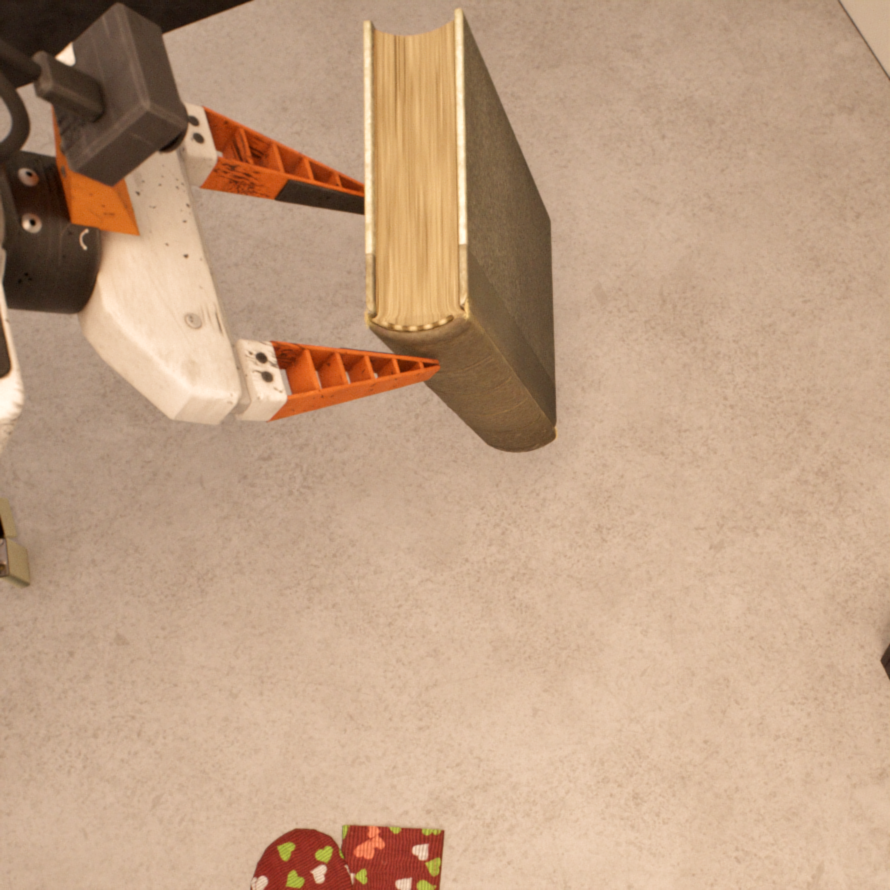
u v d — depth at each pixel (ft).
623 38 2.929
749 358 2.681
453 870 2.355
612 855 2.366
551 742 2.430
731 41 2.929
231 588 2.518
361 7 2.950
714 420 2.637
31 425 2.622
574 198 2.797
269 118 2.855
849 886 2.352
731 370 2.673
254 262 2.743
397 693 2.456
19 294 1.115
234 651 2.479
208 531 2.554
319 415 2.634
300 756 2.418
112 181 1.033
